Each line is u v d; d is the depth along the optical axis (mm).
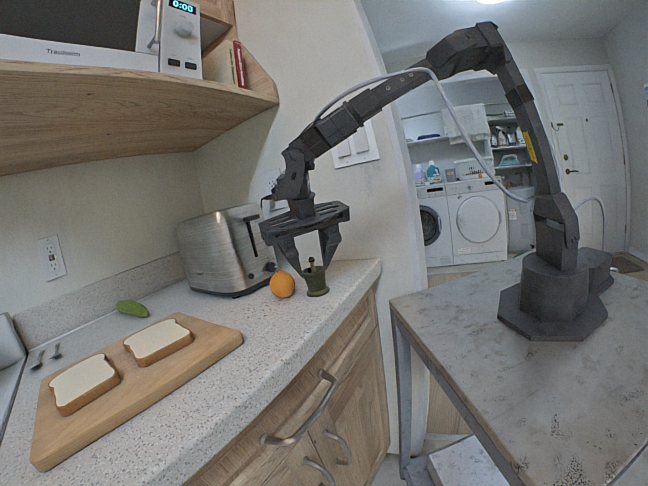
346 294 436
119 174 595
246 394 219
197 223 517
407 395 529
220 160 797
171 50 351
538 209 290
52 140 291
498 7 1051
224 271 505
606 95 1142
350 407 484
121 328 417
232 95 499
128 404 168
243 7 598
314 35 533
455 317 375
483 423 169
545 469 87
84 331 406
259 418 259
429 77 286
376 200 586
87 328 425
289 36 564
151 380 214
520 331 267
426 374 674
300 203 389
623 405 87
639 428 63
